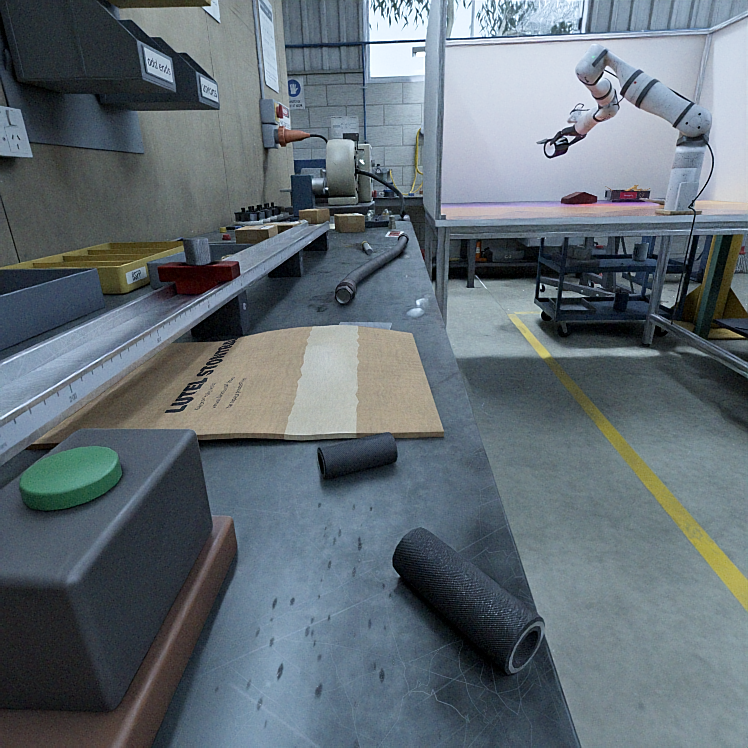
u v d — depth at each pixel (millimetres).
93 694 133
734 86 2376
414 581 193
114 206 1171
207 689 163
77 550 127
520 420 2247
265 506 255
